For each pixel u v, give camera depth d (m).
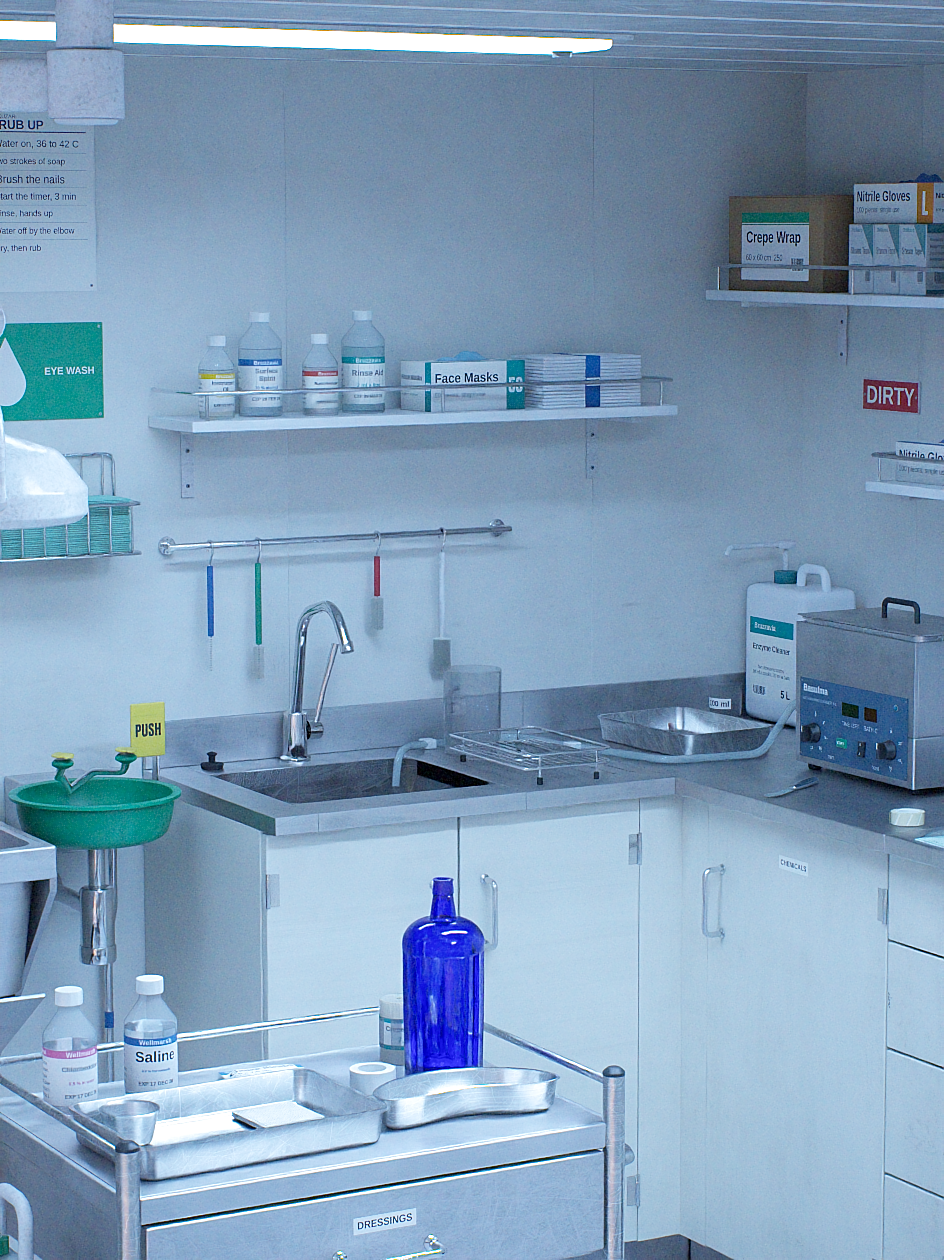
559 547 5.784
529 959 5.279
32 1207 3.507
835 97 5.862
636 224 5.789
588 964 5.338
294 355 5.480
